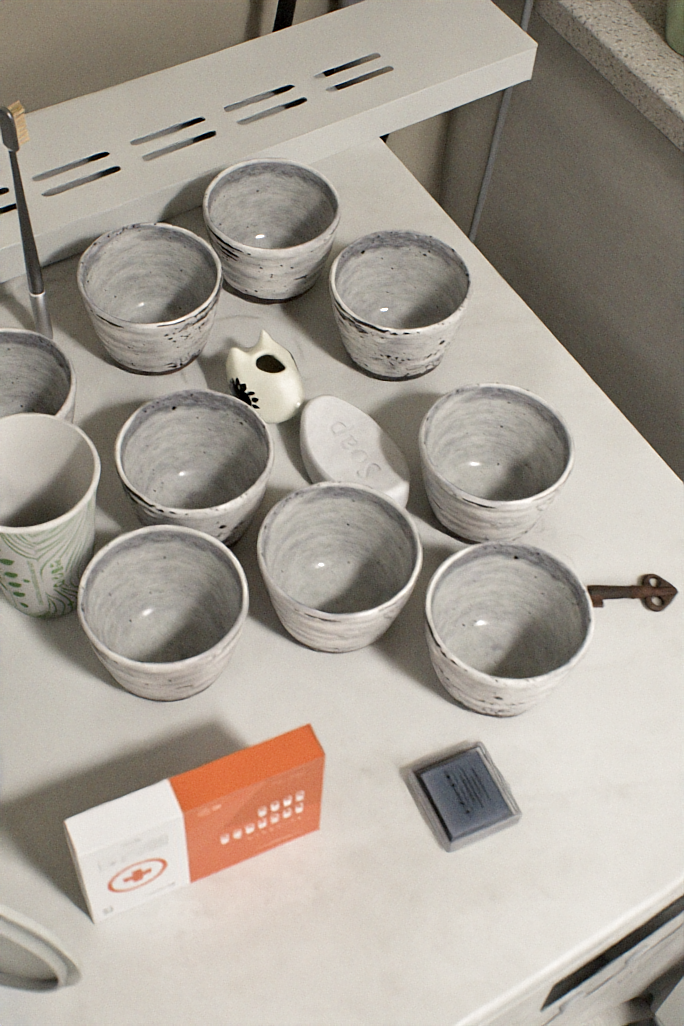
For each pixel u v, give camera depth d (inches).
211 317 36.25
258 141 41.15
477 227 61.75
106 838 26.39
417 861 30.14
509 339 38.85
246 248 36.66
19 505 32.98
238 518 32.75
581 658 30.33
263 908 29.40
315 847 30.22
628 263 55.31
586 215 56.52
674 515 35.68
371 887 29.77
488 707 31.08
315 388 37.52
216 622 32.68
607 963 32.25
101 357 37.79
